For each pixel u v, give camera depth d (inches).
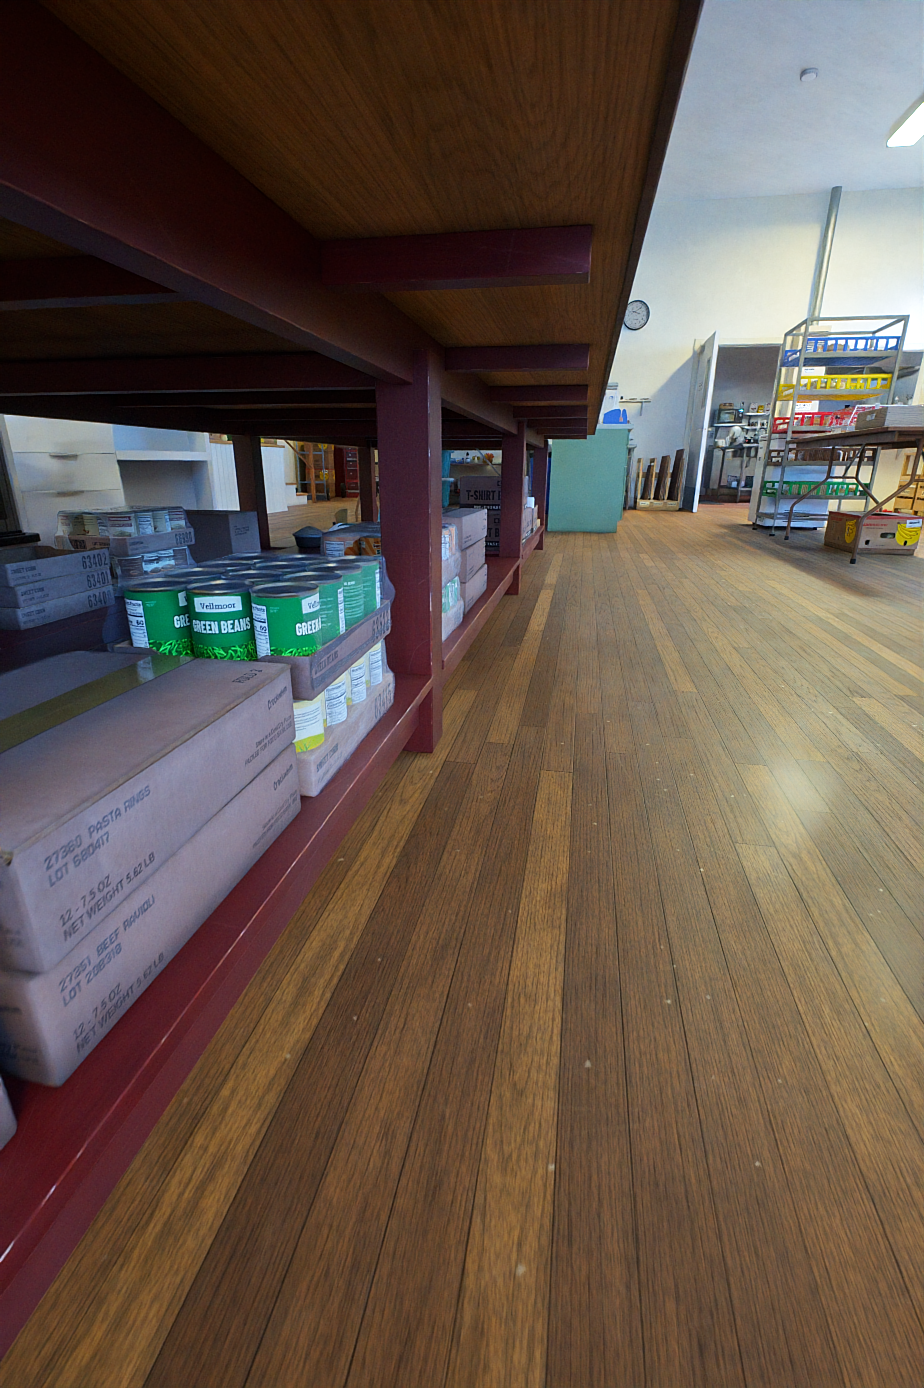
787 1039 23.55
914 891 31.89
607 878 32.78
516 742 48.96
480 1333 15.45
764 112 226.06
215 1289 16.24
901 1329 15.55
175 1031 16.59
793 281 304.35
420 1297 16.12
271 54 13.33
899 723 53.16
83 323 38.79
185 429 89.79
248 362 40.86
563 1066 22.44
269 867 23.10
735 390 504.46
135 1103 15.15
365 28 12.52
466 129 16.27
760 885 32.30
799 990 25.78
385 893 31.51
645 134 16.44
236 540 83.65
